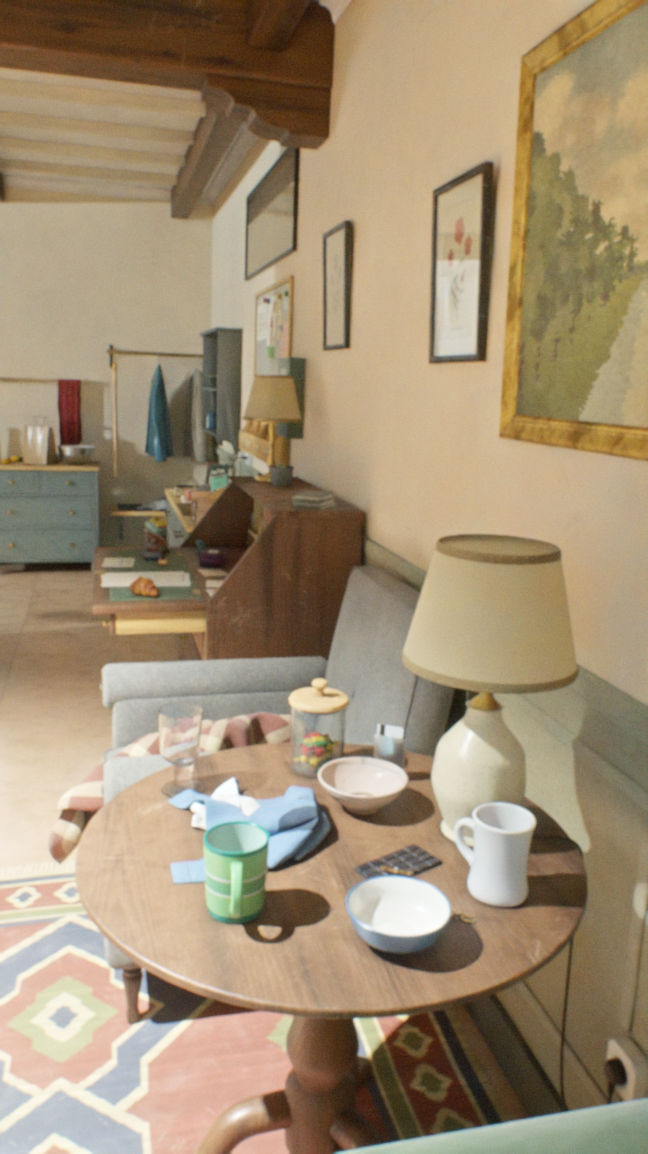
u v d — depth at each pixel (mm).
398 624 2101
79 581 6374
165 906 1233
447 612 1311
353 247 3039
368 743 2024
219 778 1635
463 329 2101
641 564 1446
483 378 2028
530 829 1245
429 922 1194
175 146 5288
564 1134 976
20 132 5114
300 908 1241
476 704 1410
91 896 1250
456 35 2149
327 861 1366
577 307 1586
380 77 2724
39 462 6461
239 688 2530
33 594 5950
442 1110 1829
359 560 2908
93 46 3053
